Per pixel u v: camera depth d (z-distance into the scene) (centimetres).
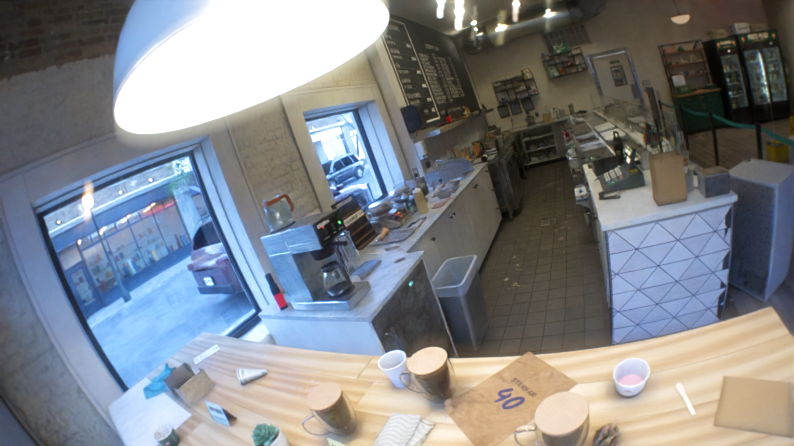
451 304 223.4
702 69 467.3
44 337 79.5
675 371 45.6
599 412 48.2
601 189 194.9
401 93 403.5
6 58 63.5
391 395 77.2
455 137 537.2
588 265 279.8
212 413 80.3
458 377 75.8
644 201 152.3
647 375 46.1
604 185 189.2
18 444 40.9
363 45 71.7
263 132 233.2
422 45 506.1
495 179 465.5
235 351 125.4
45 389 71.1
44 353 77.1
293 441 68.0
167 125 63.6
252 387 96.1
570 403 42.4
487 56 701.9
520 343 223.7
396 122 398.8
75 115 107.9
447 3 446.5
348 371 92.8
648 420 39.8
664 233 137.0
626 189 177.8
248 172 217.1
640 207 148.3
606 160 212.8
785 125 309.3
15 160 75.9
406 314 184.5
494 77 715.2
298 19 73.7
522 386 64.6
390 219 281.4
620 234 149.4
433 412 67.1
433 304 213.4
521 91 699.8
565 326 218.9
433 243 260.0
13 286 70.0
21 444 42.6
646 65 540.5
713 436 27.5
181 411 87.4
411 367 67.6
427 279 212.4
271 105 243.0
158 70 58.0
